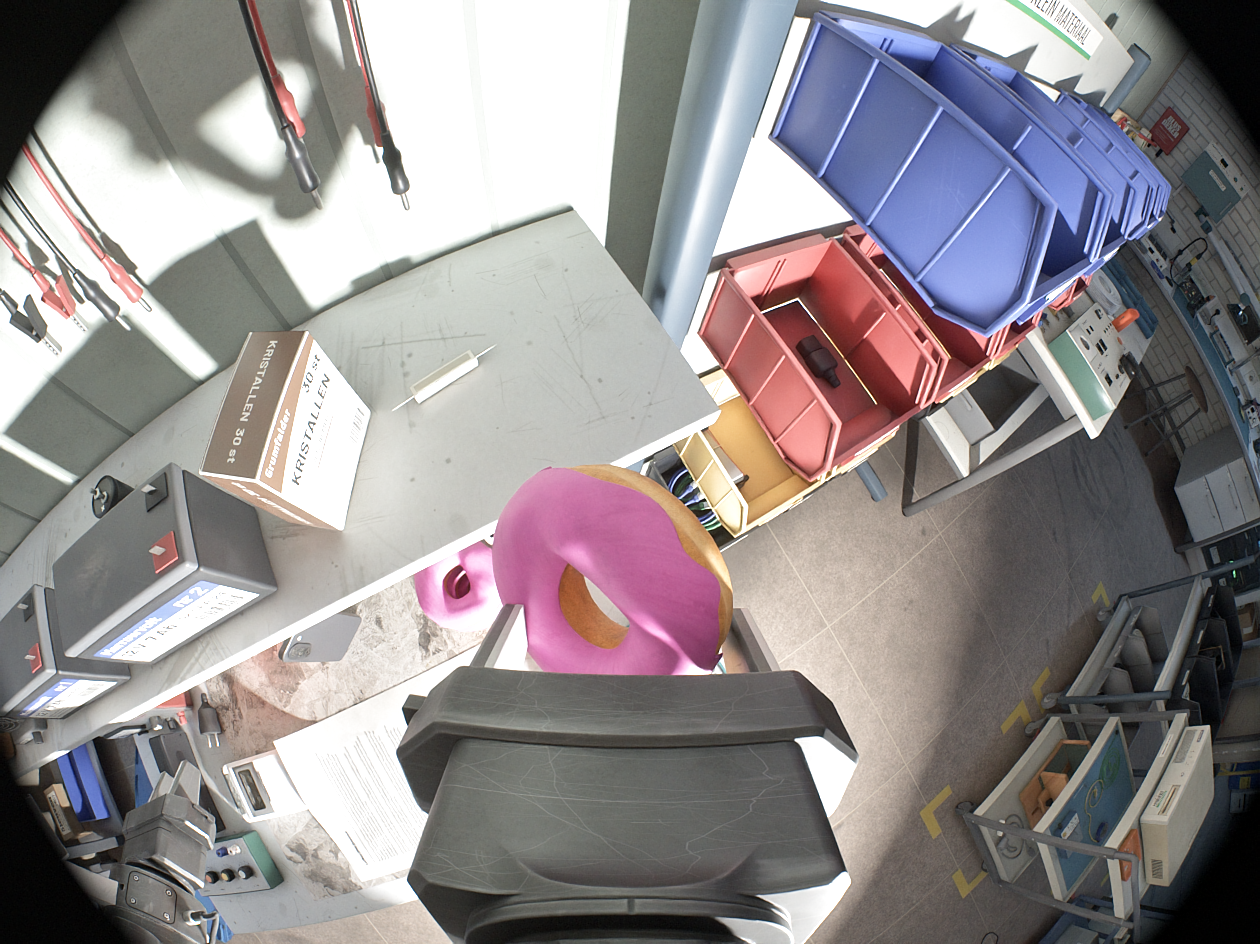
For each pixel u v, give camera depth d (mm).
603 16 227
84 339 176
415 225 318
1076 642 1485
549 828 74
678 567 148
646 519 153
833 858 66
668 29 255
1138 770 880
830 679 1365
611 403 327
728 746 97
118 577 155
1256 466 1079
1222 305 1255
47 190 84
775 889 60
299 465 219
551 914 53
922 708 1351
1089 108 346
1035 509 1680
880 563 1515
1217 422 1560
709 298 441
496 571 189
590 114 306
